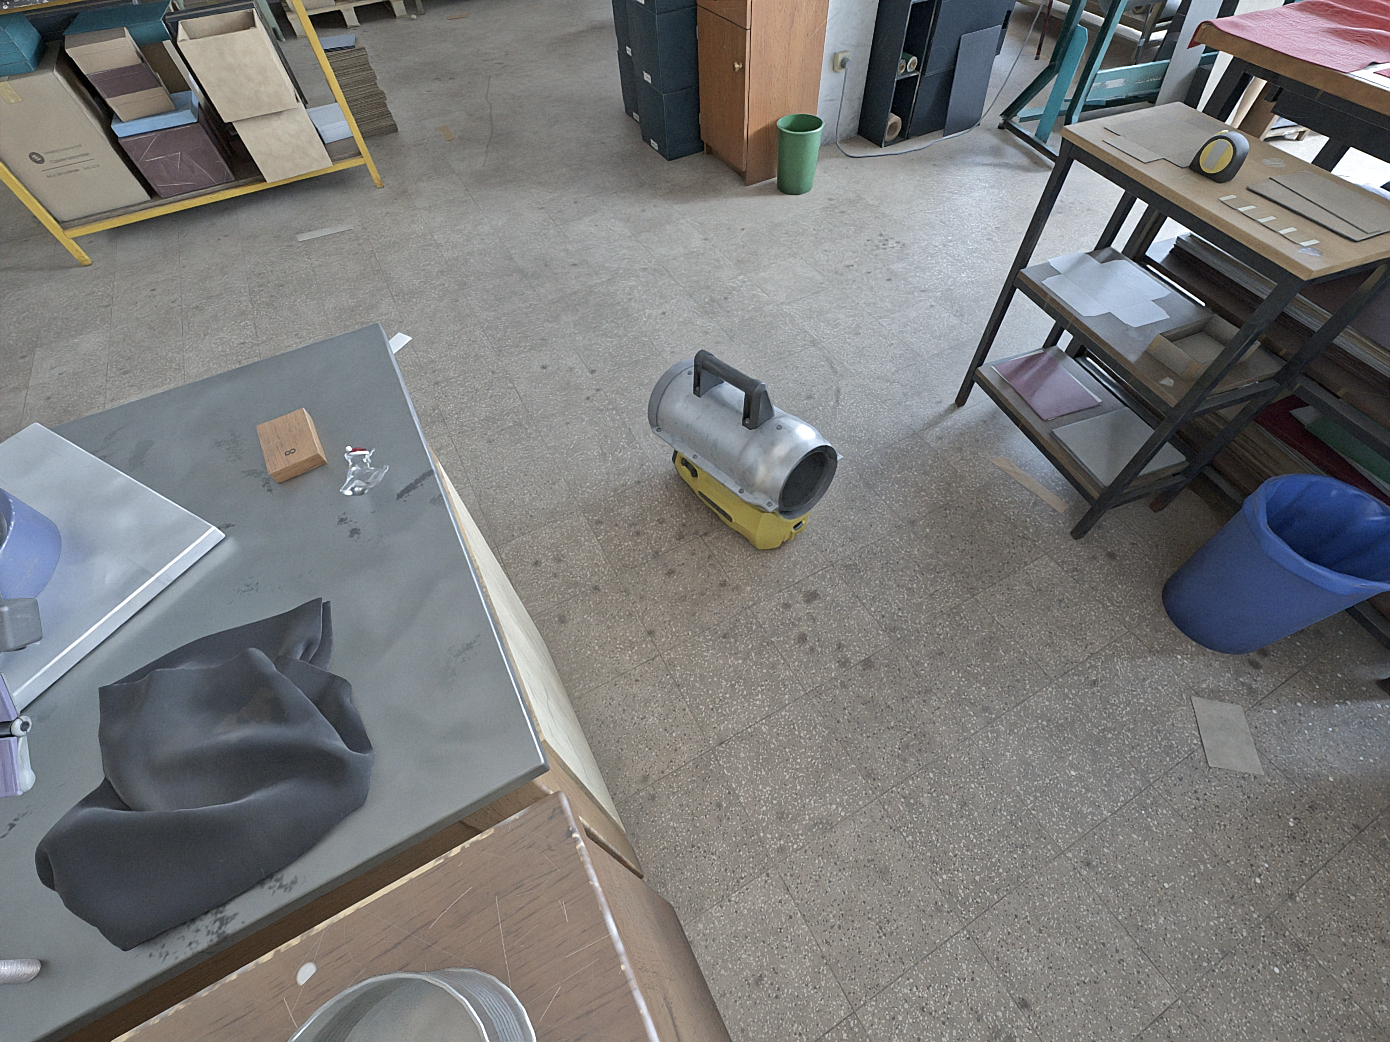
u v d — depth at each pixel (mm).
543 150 3054
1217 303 1440
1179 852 1146
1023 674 1362
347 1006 236
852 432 1822
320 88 3687
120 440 635
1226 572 1250
